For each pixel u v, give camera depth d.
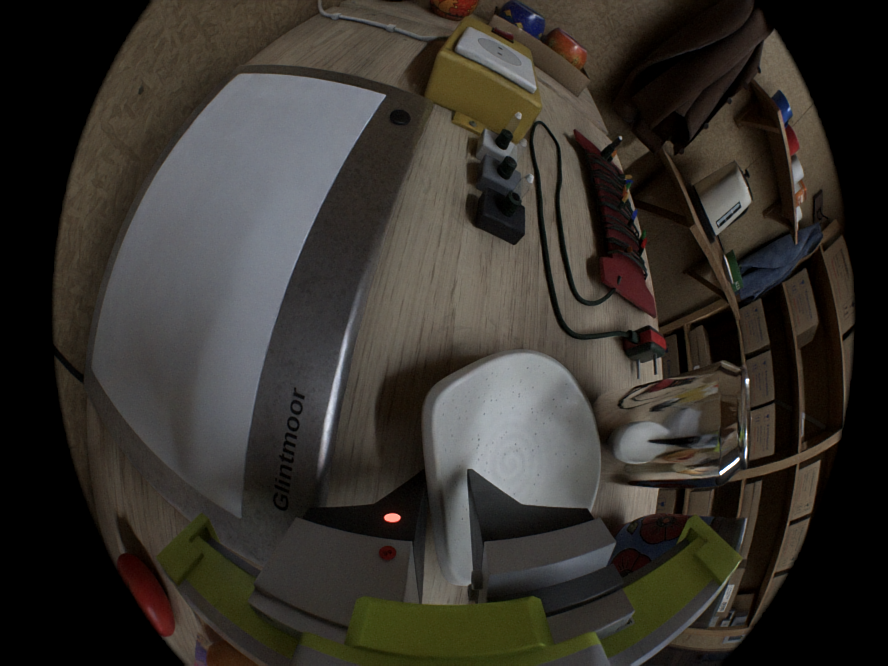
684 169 0.546
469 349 0.154
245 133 0.112
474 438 0.126
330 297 0.111
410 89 0.208
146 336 0.060
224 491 0.065
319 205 0.120
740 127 0.275
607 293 0.208
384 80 0.201
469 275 0.168
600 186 0.256
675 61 0.269
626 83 0.396
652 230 0.827
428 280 0.157
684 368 1.210
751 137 0.269
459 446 0.119
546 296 0.189
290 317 0.101
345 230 0.123
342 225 0.123
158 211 0.074
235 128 0.109
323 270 0.113
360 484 0.111
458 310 0.158
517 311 0.175
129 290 0.056
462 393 0.116
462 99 0.202
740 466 0.053
